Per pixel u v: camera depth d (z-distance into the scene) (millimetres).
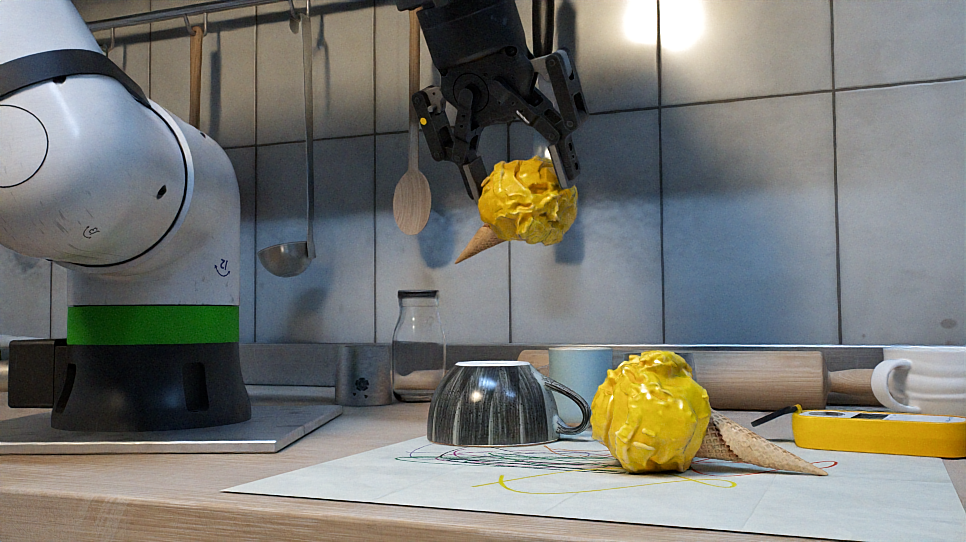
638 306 1160
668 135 1155
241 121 1406
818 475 535
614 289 1173
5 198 552
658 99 1162
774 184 1104
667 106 1157
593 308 1182
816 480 519
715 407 921
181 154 678
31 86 558
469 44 699
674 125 1153
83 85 576
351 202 1326
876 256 1058
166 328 727
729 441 539
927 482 511
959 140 1031
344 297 1323
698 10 1148
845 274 1069
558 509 444
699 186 1138
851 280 1067
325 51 1354
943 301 1030
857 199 1068
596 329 1179
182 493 500
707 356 923
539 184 742
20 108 552
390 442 700
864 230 1064
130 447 649
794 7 1105
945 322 1028
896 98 1057
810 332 1081
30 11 575
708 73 1140
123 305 726
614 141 1181
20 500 522
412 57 1216
